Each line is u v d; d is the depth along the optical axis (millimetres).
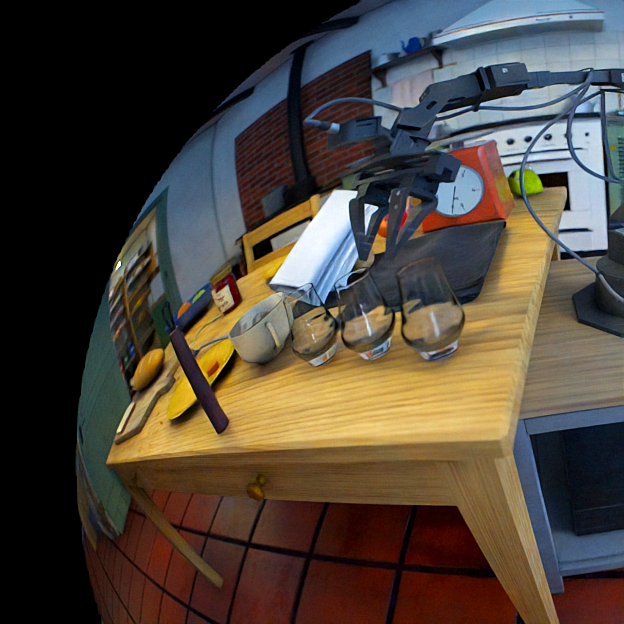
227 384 441
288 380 413
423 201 349
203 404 329
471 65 1538
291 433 349
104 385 814
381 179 324
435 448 339
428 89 274
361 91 1490
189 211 1389
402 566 1097
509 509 450
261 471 417
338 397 376
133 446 404
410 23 1035
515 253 558
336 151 1867
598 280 668
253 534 1167
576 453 986
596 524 935
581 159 1709
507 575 582
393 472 408
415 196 331
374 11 674
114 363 941
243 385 428
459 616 998
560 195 775
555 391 585
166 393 492
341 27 639
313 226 502
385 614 998
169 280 1522
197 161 988
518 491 498
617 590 1030
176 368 554
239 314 637
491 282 499
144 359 477
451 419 341
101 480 830
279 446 343
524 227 637
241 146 1378
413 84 1544
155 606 872
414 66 1444
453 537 1150
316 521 1197
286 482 432
